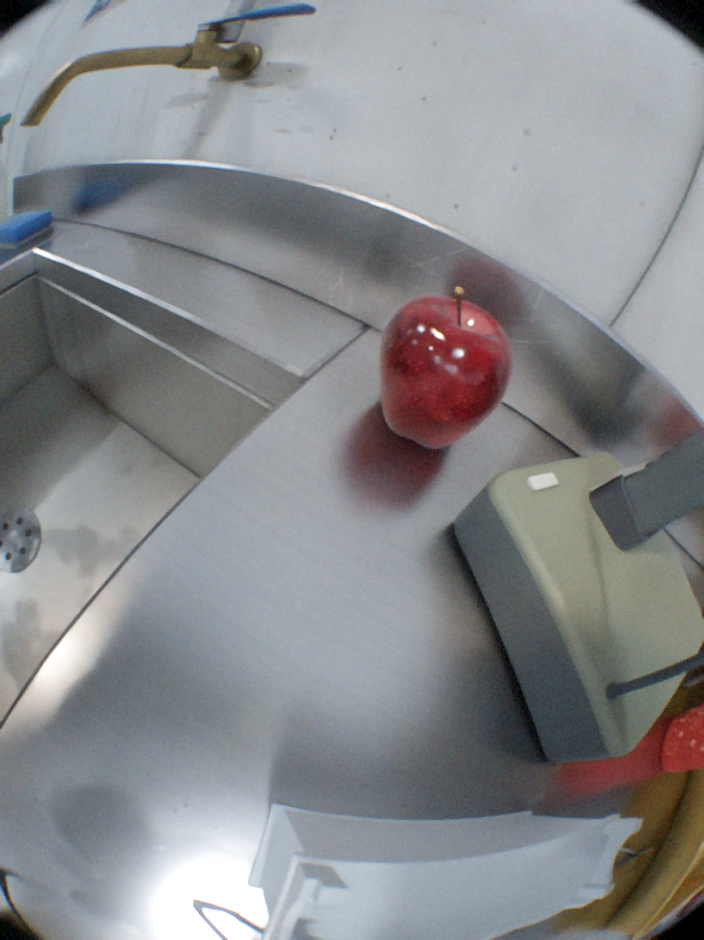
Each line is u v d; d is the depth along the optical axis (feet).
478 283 0.707
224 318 0.804
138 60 0.251
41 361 1.334
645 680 0.274
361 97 0.520
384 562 0.548
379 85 0.478
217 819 0.279
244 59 0.452
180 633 0.414
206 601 0.448
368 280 0.829
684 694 0.490
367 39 0.361
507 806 0.342
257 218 0.824
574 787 0.360
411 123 0.539
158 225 0.961
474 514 0.543
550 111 0.364
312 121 0.612
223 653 0.415
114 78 0.501
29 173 0.935
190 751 0.328
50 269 0.932
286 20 0.323
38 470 1.104
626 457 0.763
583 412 0.767
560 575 0.426
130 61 0.238
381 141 0.603
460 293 0.519
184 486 1.256
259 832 0.280
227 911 0.171
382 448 0.680
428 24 0.269
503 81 0.354
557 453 0.830
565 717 0.366
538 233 0.606
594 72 0.194
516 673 0.466
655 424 0.663
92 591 0.949
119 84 0.536
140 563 0.450
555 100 0.332
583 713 0.338
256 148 0.718
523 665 0.453
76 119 0.682
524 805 0.342
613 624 0.391
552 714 0.390
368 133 0.597
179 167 0.768
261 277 0.965
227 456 0.587
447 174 0.606
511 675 0.480
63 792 0.220
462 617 0.523
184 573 0.461
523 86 0.341
